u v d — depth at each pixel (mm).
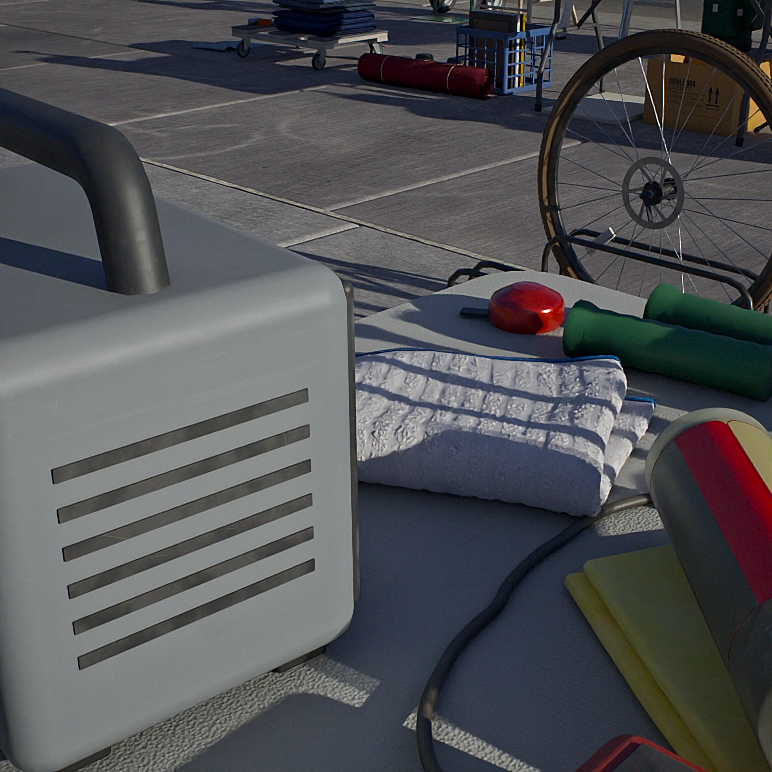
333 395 425
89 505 375
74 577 381
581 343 741
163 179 4138
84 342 361
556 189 2841
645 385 719
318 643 464
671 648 457
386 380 682
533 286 805
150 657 411
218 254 426
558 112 2760
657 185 2595
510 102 5343
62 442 362
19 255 427
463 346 778
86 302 381
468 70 5396
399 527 571
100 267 413
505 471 575
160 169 4270
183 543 403
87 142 385
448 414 629
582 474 567
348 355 437
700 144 4554
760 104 2405
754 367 685
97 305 379
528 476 572
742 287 2495
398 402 651
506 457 578
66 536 374
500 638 490
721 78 4606
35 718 391
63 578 378
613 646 473
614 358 720
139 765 423
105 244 385
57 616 382
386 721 444
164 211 477
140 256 385
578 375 690
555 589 522
